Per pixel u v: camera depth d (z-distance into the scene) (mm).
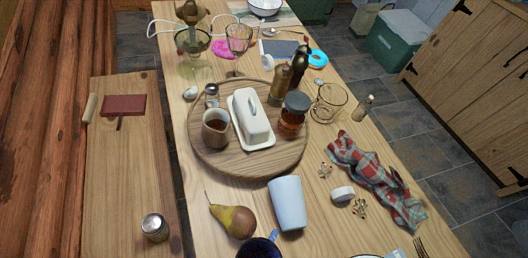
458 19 1627
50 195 710
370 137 767
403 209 616
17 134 630
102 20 1725
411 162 1671
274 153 637
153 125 1030
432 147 1778
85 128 1032
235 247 530
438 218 638
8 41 659
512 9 1375
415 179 1595
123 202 835
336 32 2506
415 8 2241
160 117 1059
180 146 655
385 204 626
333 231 580
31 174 638
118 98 1084
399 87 2128
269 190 580
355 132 770
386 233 595
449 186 1601
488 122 1578
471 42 1583
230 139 643
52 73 859
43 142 733
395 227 607
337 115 798
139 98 1101
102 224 787
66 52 1032
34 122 695
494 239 1432
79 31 1216
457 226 1447
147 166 922
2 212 533
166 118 1599
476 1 1523
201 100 706
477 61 1571
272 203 599
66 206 810
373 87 2079
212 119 619
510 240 1443
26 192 606
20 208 576
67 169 819
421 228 616
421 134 1838
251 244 515
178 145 656
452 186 1604
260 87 770
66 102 914
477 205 1547
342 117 796
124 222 799
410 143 1770
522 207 1587
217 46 919
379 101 1986
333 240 568
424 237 603
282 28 1055
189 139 621
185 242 1193
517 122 1450
